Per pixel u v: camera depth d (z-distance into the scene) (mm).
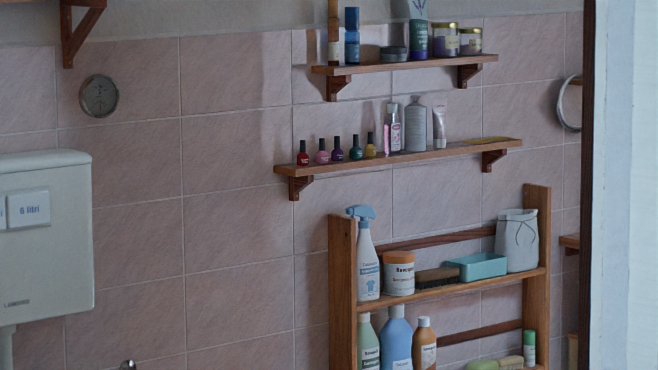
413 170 4547
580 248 3636
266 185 4224
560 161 4929
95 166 3886
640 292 1589
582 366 3671
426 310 4645
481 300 4783
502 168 4772
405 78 4485
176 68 3999
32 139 3769
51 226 3669
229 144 4130
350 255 4306
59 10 3781
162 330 4068
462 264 4596
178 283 4082
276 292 4286
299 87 4252
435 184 4607
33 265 3653
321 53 4285
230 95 4113
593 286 1728
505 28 4709
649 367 1591
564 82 4834
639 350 1598
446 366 4724
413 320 4617
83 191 3710
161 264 4042
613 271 1706
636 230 1584
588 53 3554
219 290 4166
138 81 3934
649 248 1574
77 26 3728
